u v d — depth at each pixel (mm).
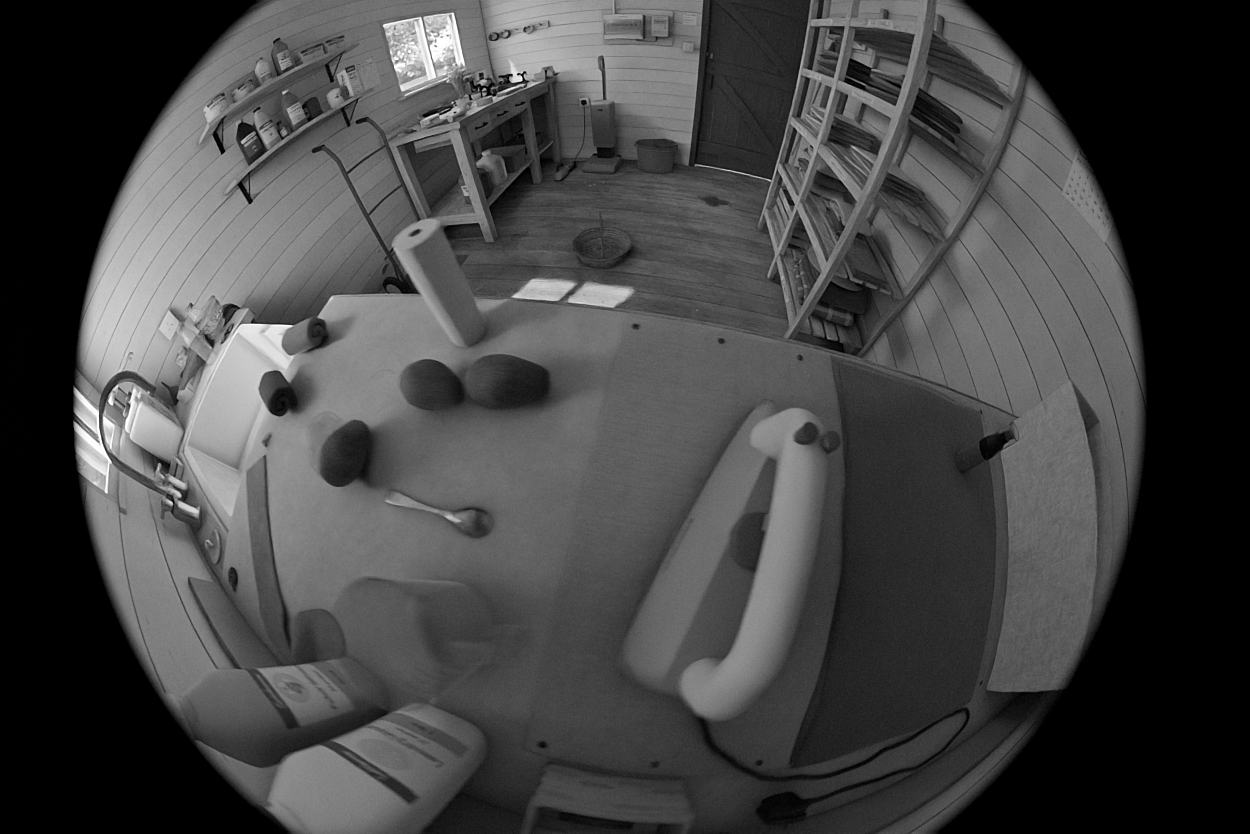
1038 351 294
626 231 1942
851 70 588
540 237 1947
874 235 1133
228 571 214
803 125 1091
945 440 288
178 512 192
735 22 1125
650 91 1884
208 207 370
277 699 74
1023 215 236
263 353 620
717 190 2248
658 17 1188
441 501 294
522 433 326
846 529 256
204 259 458
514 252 1884
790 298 1378
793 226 1356
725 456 275
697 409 326
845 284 1152
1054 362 234
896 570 228
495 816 116
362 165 1153
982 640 144
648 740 182
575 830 113
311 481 300
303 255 1024
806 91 1462
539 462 311
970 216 481
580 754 175
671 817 101
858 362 355
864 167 736
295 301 1060
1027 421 212
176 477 269
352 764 65
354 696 149
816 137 980
